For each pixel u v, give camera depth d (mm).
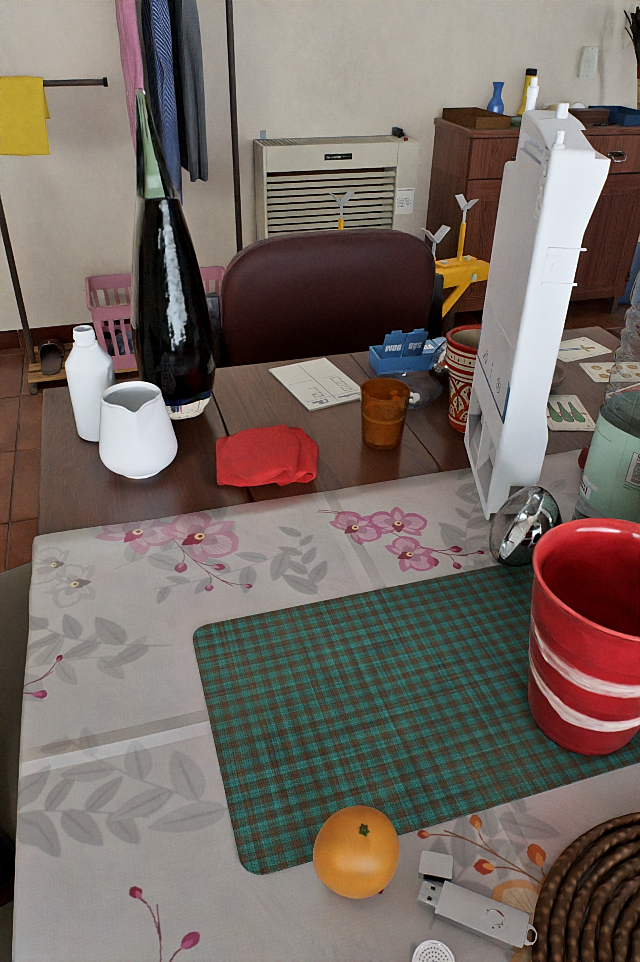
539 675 484
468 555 683
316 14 2546
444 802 471
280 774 486
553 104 2799
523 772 490
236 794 473
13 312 2799
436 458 828
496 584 647
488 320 740
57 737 506
